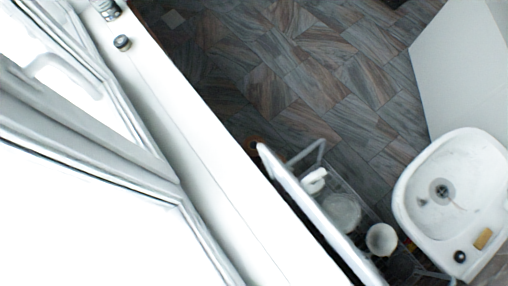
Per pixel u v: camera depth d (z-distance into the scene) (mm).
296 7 2589
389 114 2054
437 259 900
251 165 910
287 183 680
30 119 355
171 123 1021
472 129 1039
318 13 2519
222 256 771
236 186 892
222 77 2430
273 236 818
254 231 832
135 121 894
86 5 1379
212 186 906
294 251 793
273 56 2421
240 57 2477
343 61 2287
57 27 736
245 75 2397
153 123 1034
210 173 932
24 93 350
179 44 2660
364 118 2076
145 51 1179
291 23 2525
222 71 2454
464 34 1530
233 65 2458
